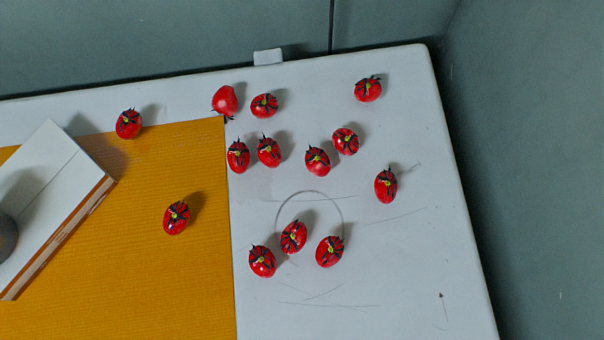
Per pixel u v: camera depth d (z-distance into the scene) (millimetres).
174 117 546
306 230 468
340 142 497
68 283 479
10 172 484
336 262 458
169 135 537
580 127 409
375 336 460
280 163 525
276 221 502
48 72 647
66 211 470
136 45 621
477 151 639
